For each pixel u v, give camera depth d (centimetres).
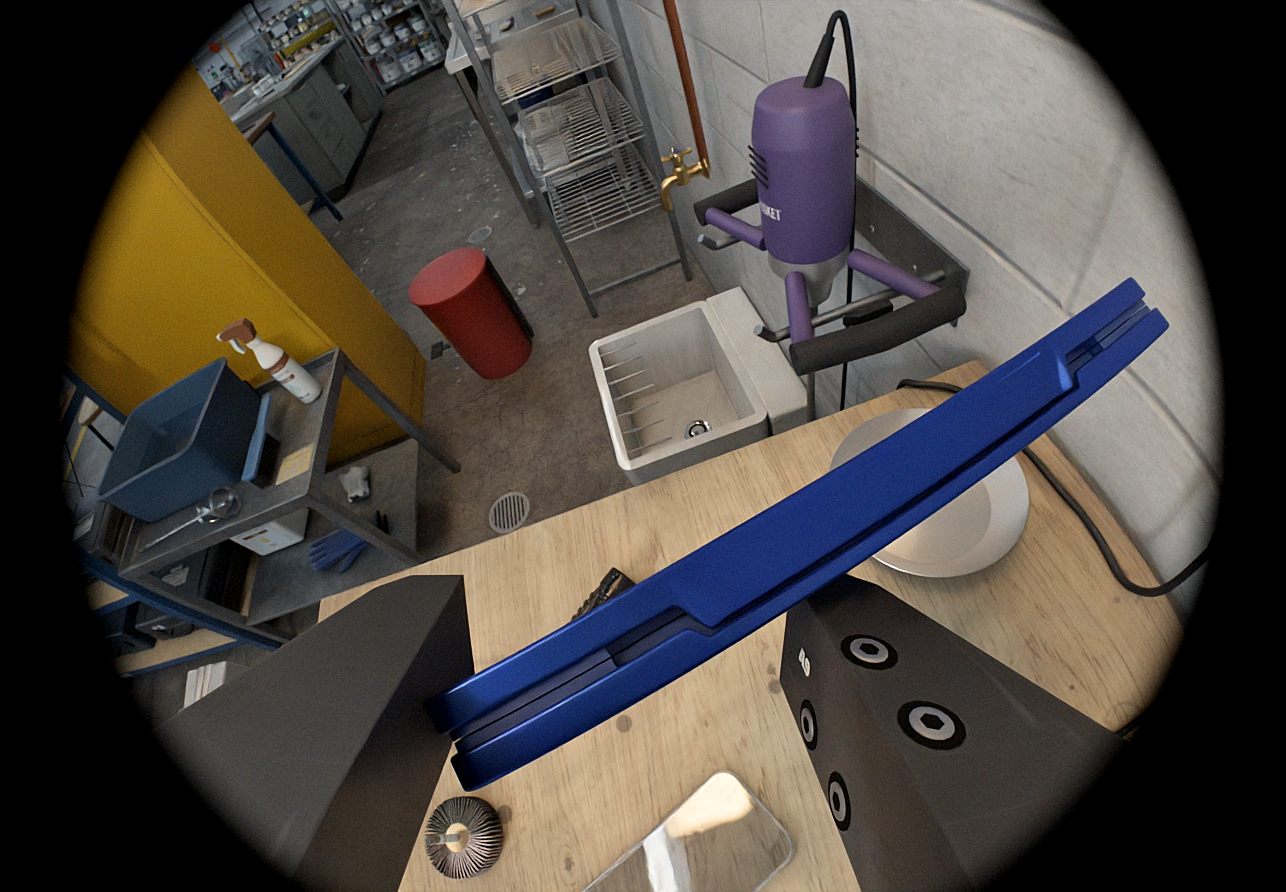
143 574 110.4
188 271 130.3
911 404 47.4
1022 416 8.8
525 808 36.2
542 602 46.2
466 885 33.6
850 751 6.5
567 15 198.2
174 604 126.4
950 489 8.1
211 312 141.8
